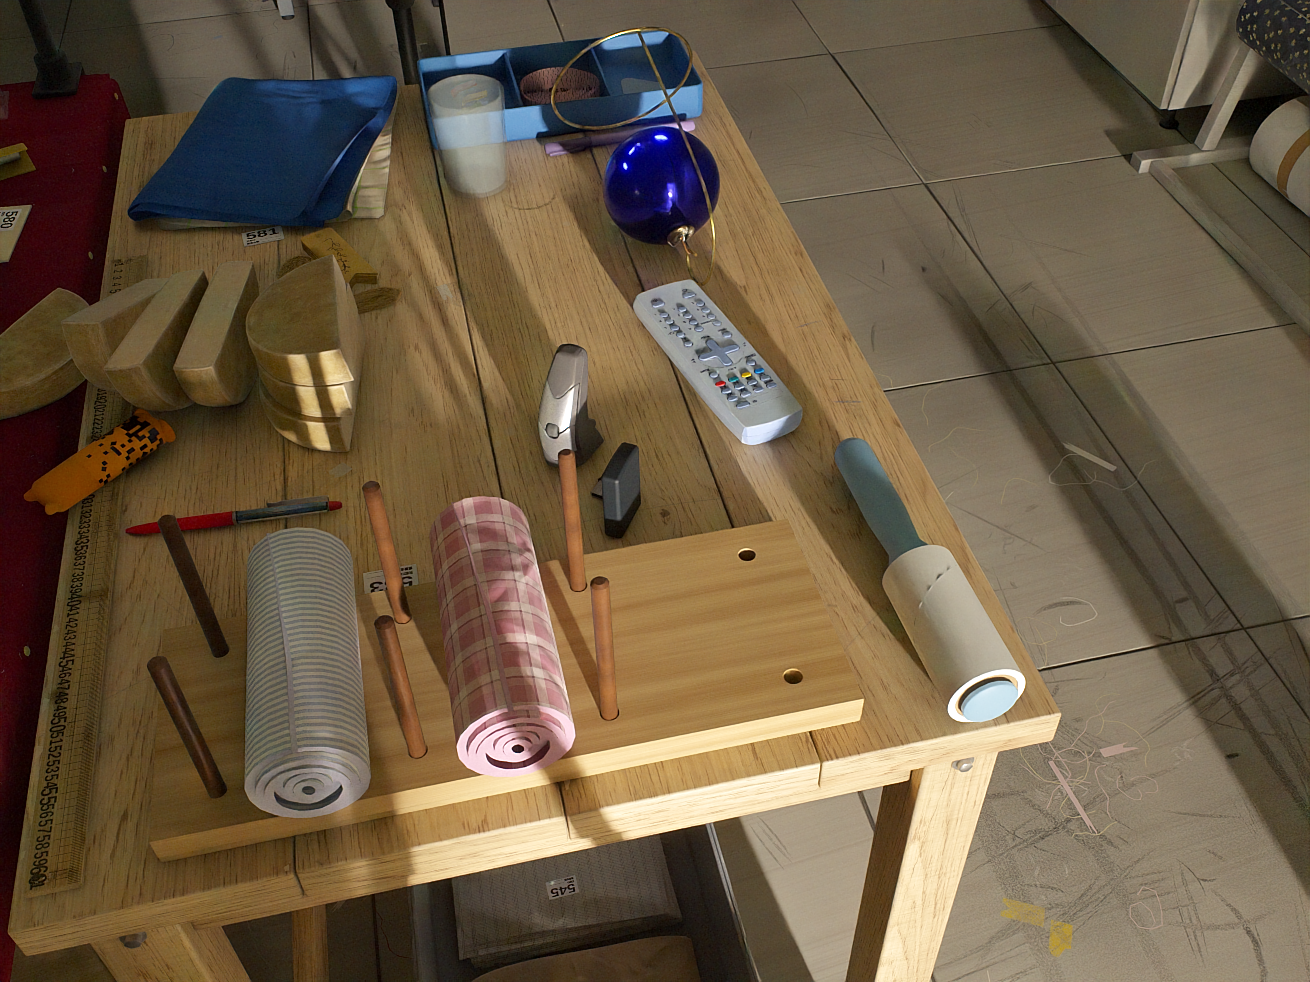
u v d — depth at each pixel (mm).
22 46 3132
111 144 1274
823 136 2745
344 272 1071
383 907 1490
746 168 1197
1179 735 1639
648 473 903
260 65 3035
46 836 699
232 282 962
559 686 688
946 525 862
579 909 1442
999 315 2281
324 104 1266
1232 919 1460
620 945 1421
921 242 2450
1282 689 1687
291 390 894
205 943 785
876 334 2248
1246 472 1982
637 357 998
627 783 722
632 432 935
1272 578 1826
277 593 718
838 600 816
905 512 825
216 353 895
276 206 1135
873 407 950
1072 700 1681
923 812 837
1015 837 1540
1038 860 1517
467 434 937
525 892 1457
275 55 3071
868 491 838
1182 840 1532
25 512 883
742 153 1217
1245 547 1870
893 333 2248
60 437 948
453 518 761
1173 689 1691
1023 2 3203
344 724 666
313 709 663
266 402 926
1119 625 1770
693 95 1248
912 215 2518
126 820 711
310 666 682
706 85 1316
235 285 958
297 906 773
